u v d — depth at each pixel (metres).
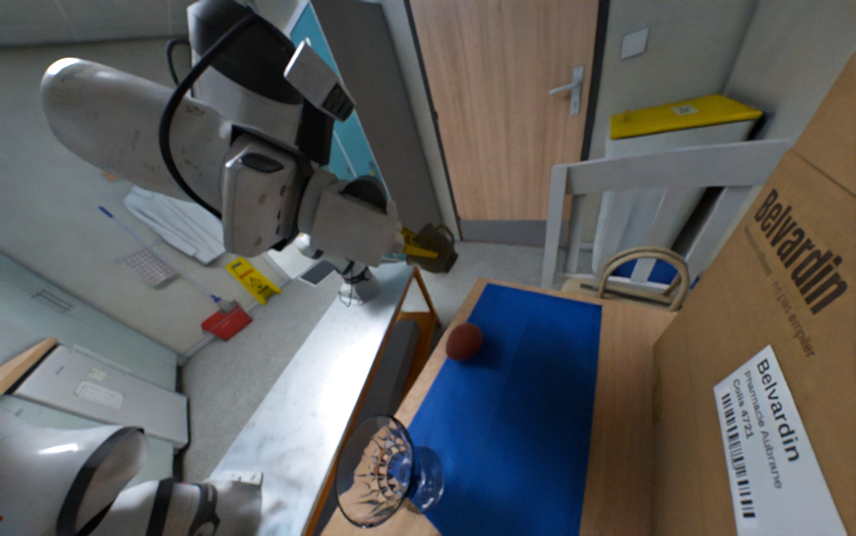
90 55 1.287
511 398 0.294
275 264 2.510
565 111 1.043
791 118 0.436
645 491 0.191
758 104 0.544
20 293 1.058
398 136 1.440
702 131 0.571
